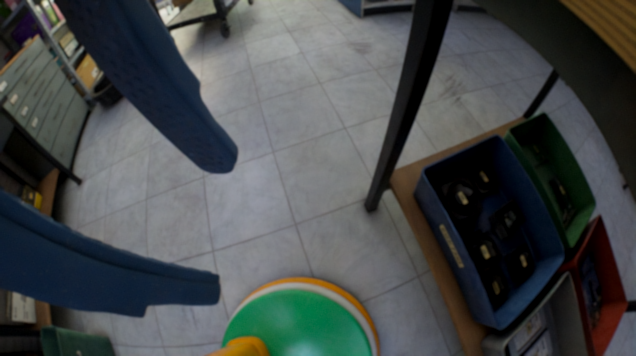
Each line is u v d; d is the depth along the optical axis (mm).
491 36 1298
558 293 299
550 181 495
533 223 410
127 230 744
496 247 400
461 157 491
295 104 993
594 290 260
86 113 1151
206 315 590
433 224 468
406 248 661
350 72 1080
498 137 480
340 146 865
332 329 419
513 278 391
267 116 970
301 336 415
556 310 291
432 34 215
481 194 511
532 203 409
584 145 762
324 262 663
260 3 1693
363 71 1079
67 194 865
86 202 826
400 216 714
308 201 766
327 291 500
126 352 481
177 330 558
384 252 662
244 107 1013
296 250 687
